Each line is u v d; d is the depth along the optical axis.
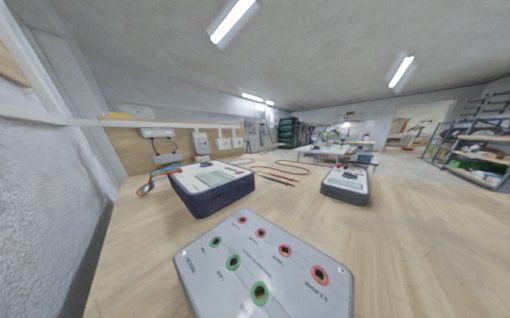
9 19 0.301
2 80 0.205
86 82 0.930
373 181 0.349
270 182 0.359
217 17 1.074
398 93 3.422
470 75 2.390
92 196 0.318
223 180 0.248
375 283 0.117
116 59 1.627
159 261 0.142
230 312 0.078
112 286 0.119
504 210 0.214
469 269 0.126
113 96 1.721
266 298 0.083
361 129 4.211
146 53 1.522
